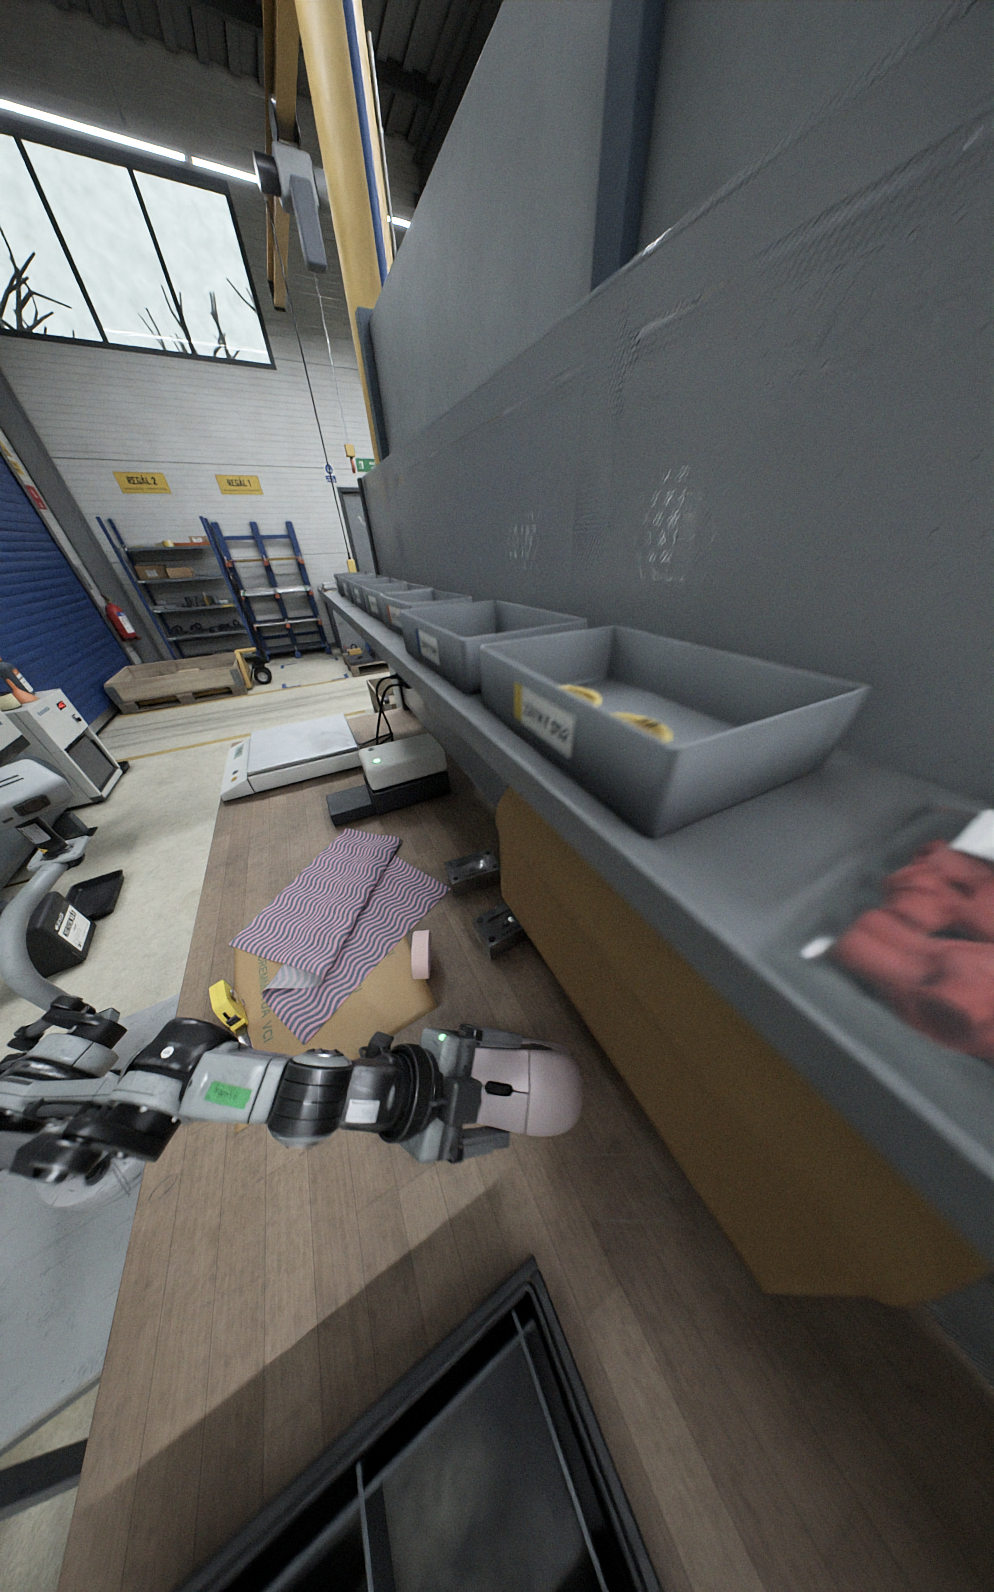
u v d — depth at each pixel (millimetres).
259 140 3655
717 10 248
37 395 3797
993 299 146
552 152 375
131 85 3249
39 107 2377
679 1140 290
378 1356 300
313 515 5281
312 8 1202
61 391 3850
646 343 265
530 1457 263
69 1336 391
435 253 591
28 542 3413
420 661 430
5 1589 609
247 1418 280
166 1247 351
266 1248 348
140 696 3890
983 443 157
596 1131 410
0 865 1620
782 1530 244
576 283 394
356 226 1447
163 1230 359
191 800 2525
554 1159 392
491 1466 261
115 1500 258
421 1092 251
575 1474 258
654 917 140
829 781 203
